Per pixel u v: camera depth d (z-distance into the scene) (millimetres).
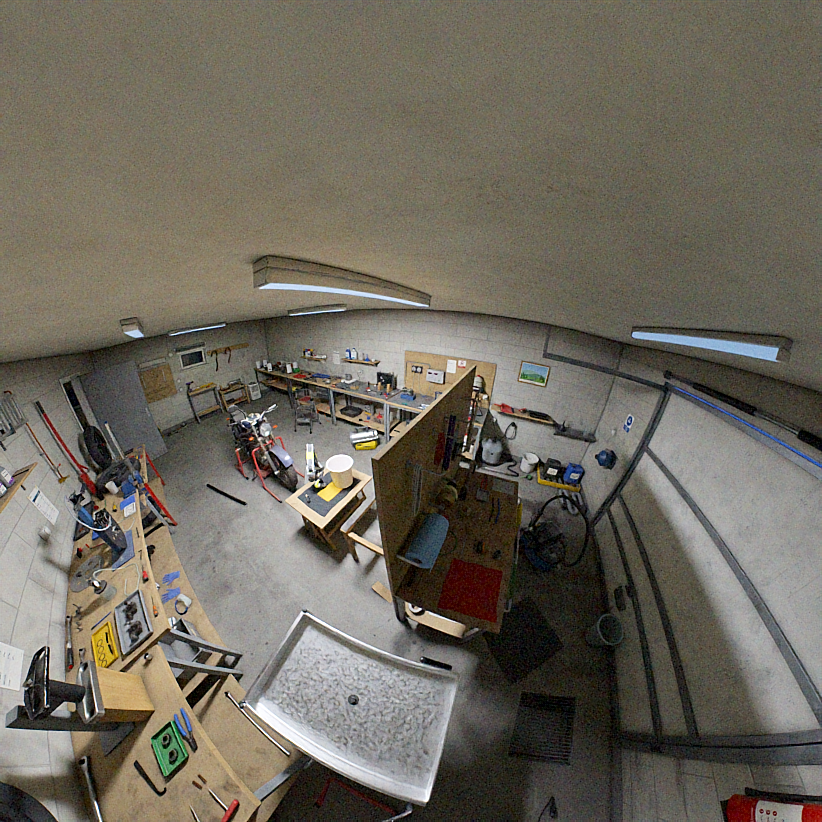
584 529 2057
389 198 222
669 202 76
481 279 748
